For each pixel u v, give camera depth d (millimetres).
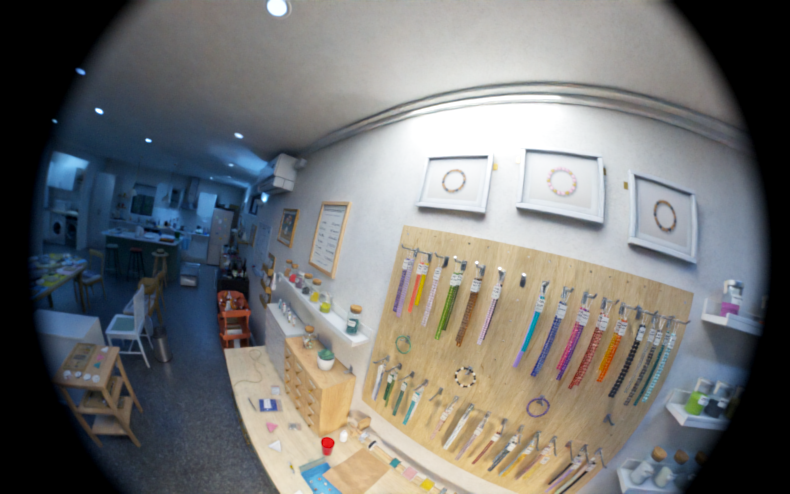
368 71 551
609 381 230
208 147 1418
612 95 229
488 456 364
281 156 1380
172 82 323
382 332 689
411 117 766
